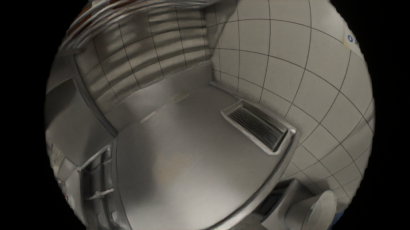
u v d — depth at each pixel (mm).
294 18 90
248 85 434
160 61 399
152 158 286
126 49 249
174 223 129
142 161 275
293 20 99
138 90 401
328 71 96
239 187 202
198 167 260
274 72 284
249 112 401
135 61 316
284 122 311
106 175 269
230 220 125
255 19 199
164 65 425
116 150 307
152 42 313
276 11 117
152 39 303
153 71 407
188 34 388
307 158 259
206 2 238
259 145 272
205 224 132
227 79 542
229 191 198
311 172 234
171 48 391
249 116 375
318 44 82
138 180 219
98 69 191
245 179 216
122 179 208
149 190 199
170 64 442
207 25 392
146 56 338
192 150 305
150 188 205
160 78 453
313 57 123
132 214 117
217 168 253
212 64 578
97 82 216
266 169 223
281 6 88
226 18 282
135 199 164
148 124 419
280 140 276
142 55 322
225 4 221
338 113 98
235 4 195
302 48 140
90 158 236
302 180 292
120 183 193
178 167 263
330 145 139
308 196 207
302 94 221
